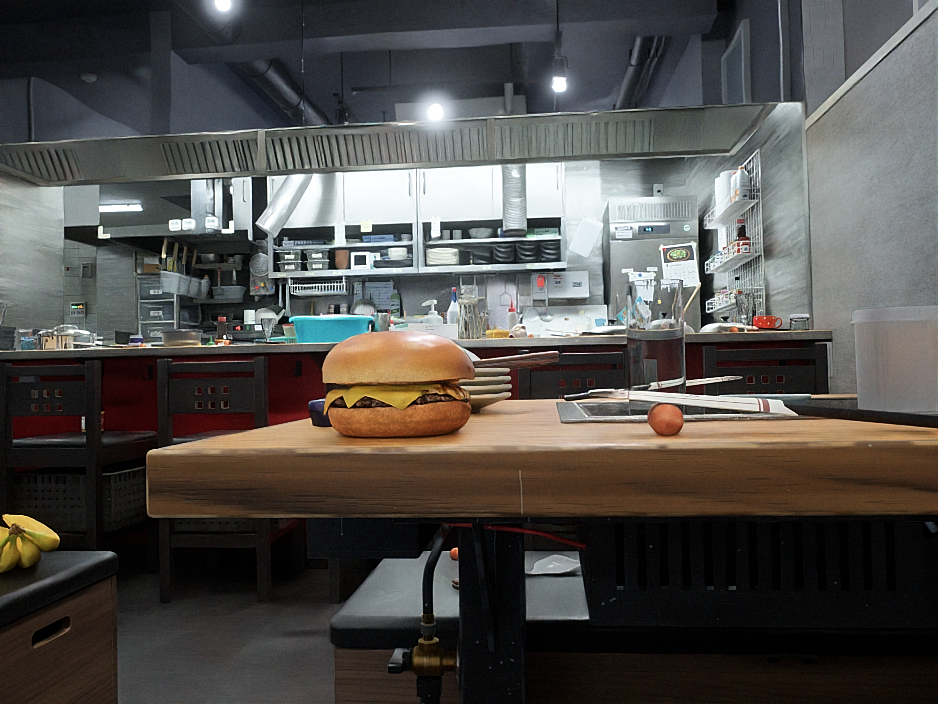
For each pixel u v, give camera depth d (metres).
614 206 5.392
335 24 2.926
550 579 1.149
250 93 2.952
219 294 5.663
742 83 2.774
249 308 5.933
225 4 2.971
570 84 2.834
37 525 1.337
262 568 2.502
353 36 2.918
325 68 2.925
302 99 2.931
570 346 2.844
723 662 0.958
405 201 5.491
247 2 2.962
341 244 5.496
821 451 0.428
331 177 5.525
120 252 6.048
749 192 4.167
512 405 0.977
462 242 5.555
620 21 2.822
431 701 0.794
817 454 0.428
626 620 0.634
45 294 4.069
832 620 0.618
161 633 2.226
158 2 2.998
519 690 0.762
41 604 1.196
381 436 0.513
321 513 0.455
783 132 3.553
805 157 2.758
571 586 1.110
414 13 2.897
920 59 1.910
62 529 2.623
